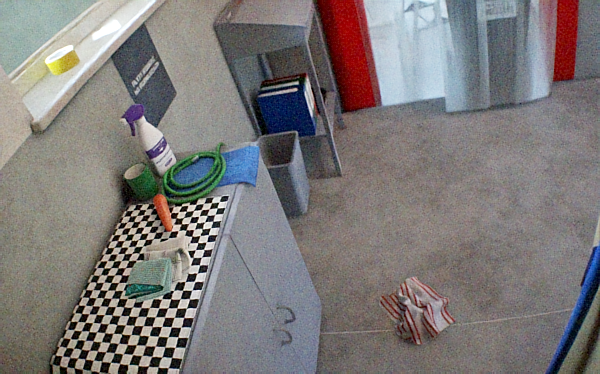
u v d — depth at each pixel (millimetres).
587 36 2608
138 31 1537
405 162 2707
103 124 1297
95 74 1282
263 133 2810
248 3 2420
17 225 930
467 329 1761
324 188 2735
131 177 1346
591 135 2386
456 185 2433
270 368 1272
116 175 1330
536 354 1561
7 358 822
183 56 1869
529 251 1951
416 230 2273
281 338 1408
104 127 1300
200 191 1300
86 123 1221
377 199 2532
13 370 829
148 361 877
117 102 1379
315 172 2879
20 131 974
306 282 1805
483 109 2889
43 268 987
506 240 2045
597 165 2197
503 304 1792
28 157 992
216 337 975
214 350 955
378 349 1821
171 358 871
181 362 858
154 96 1601
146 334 939
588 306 577
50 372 934
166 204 1247
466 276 1966
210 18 2205
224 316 1032
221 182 1302
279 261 1498
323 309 2064
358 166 2805
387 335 1861
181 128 1779
